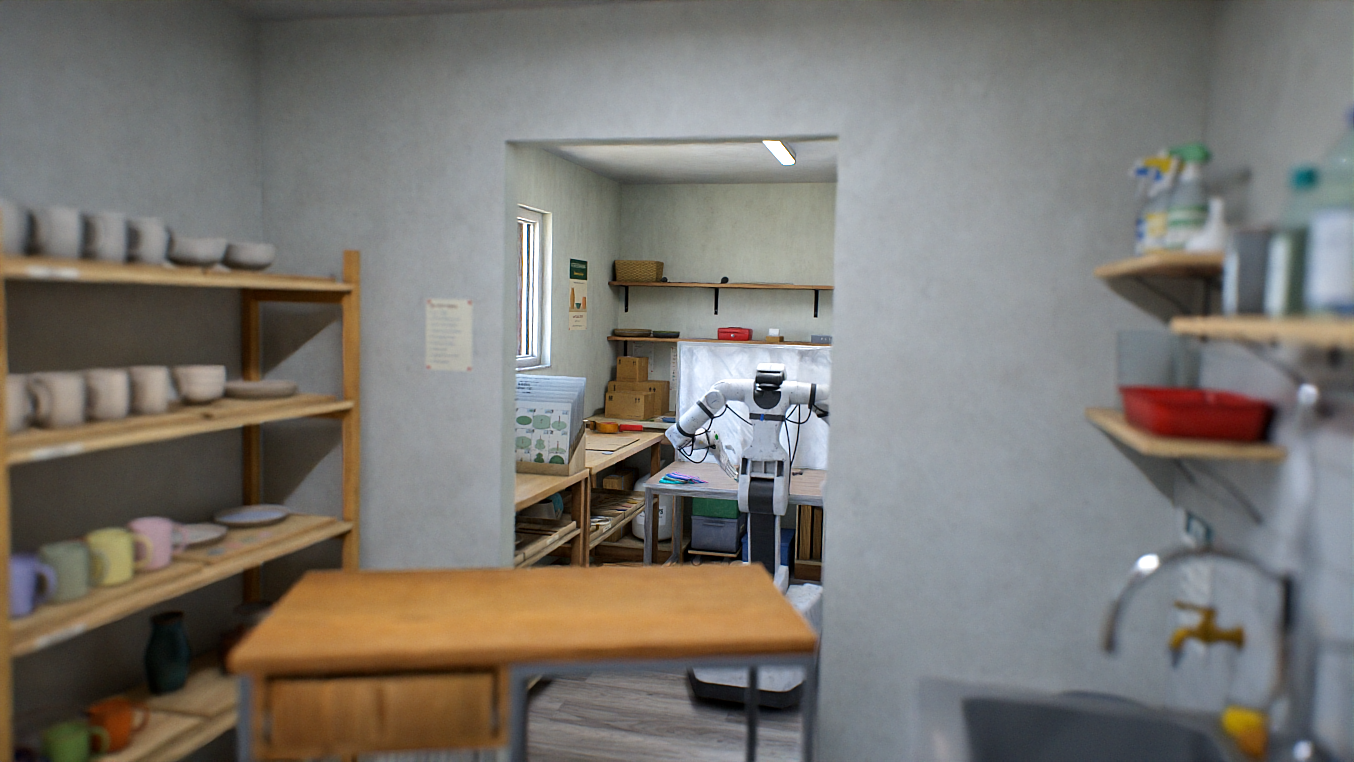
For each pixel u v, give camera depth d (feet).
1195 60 7.139
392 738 5.321
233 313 8.959
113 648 7.819
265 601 8.921
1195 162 6.060
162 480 8.220
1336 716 4.572
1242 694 5.799
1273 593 5.371
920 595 7.909
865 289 7.854
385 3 8.416
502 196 8.619
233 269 8.018
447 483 8.957
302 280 8.208
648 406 18.760
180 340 8.343
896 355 7.826
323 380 9.221
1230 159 6.503
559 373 17.175
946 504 7.805
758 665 5.615
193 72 8.375
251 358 9.049
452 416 8.897
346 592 6.313
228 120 8.803
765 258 19.562
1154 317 7.321
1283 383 5.356
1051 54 7.381
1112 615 4.573
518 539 12.047
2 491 5.507
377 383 9.074
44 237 6.060
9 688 5.619
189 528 8.092
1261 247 4.684
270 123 9.173
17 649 5.652
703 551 18.306
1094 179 7.362
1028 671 7.732
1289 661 3.788
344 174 9.011
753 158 16.312
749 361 16.534
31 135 6.924
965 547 7.790
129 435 6.345
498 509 8.841
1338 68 4.909
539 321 16.609
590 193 18.372
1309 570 3.571
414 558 9.099
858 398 7.928
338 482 9.254
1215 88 6.928
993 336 7.624
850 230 7.853
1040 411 7.573
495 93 8.569
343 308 8.762
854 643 8.076
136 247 6.733
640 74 8.217
